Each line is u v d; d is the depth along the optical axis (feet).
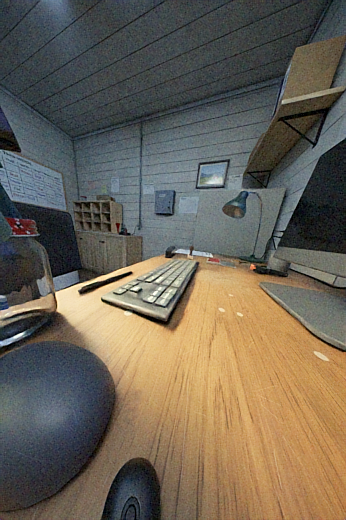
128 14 2.870
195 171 5.143
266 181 4.140
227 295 0.832
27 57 3.789
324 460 0.219
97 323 0.485
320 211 0.941
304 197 1.152
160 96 4.527
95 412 0.206
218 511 0.171
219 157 4.727
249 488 0.188
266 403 0.290
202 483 0.189
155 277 0.896
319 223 0.921
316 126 2.244
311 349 0.456
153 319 0.536
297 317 0.610
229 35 3.034
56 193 6.802
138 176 6.143
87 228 7.385
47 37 3.342
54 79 4.302
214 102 4.410
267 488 0.190
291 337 0.506
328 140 1.927
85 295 0.674
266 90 3.874
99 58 3.662
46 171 6.257
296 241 1.099
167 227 6.192
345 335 0.492
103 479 0.185
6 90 4.768
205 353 0.401
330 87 2.078
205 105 4.524
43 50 3.603
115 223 6.592
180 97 4.499
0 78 4.425
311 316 0.605
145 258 7.154
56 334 0.420
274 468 0.207
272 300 0.820
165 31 3.063
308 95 1.919
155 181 5.877
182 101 4.628
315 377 0.358
